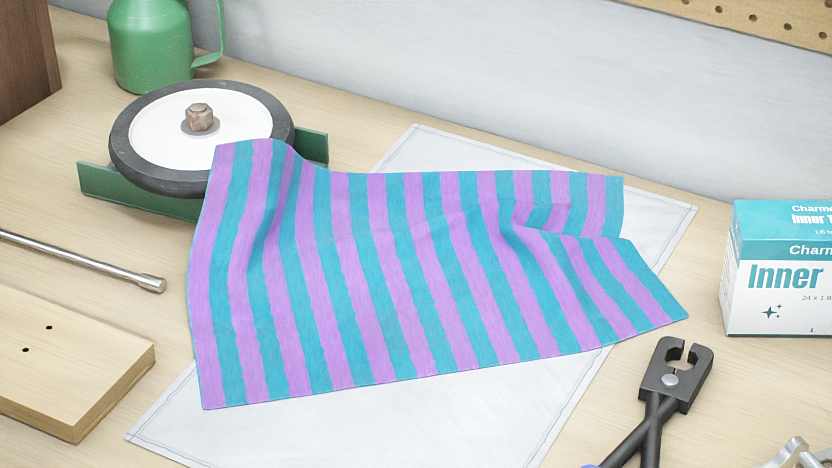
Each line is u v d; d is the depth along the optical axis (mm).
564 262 1105
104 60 1359
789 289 1036
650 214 1176
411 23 1243
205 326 1074
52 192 1203
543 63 1202
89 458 977
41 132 1269
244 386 1025
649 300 1094
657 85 1161
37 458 977
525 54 1205
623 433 993
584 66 1184
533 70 1211
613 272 1118
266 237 1138
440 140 1256
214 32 1359
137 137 1179
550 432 993
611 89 1184
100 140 1260
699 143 1173
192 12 1358
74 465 972
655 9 1092
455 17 1218
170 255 1140
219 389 1023
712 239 1153
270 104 1208
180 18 1284
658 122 1181
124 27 1272
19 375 1011
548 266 1100
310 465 970
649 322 1076
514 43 1204
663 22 1126
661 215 1175
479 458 975
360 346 1057
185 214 1167
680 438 989
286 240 1152
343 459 974
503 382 1030
